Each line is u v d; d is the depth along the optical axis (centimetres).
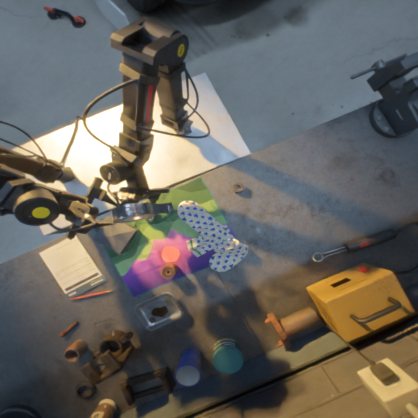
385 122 68.5
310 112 162.5
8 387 67.9
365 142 70.4
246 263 69.1
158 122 74.8
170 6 167.0
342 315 55.4
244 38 165.3
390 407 38.9
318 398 49.2
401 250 68.9
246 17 166.1
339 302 55.6
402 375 42.1
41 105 164.3
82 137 74.8
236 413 54.1
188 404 60.2
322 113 162.4
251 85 163.7
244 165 70.4
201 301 68.7
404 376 41.8
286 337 60.4
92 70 165.2
